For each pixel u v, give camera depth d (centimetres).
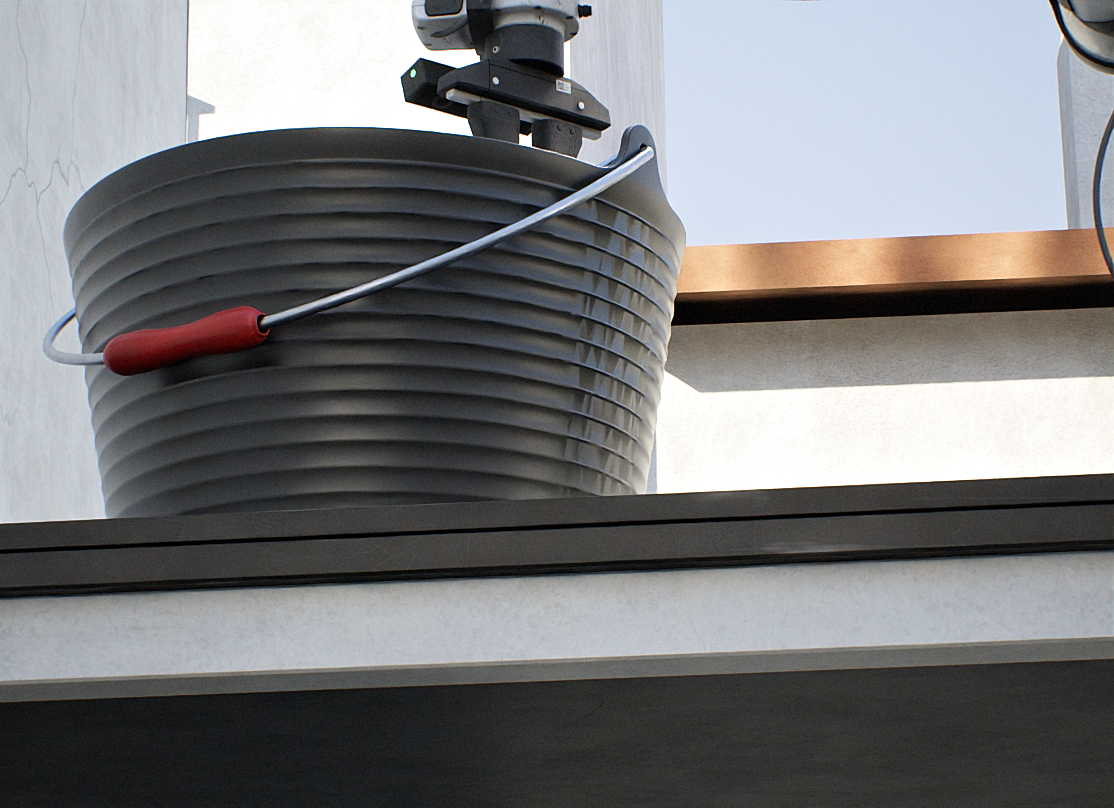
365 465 145.6
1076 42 239.4
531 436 148.4
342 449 145.8
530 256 149.3
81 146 395.6
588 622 127.2
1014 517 125.3
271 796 180.4
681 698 154.1
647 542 126.9
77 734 160.8
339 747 165.6
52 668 129.4
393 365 146.4
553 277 149.9
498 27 236.6
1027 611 125.1
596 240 152.0
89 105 401.0
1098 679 151.1
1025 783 180.1
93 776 173.0
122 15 422.6
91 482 393.4
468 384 147.1
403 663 127.6
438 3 237.1
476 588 128.2
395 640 128.0
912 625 125.5
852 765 173.4
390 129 147.7
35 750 165.1
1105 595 125.0
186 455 148.7
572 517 127.5
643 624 126.9
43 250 373.7
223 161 149.0
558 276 150.1
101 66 408.8
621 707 156.1
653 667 128.2
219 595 129.4
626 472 154.1
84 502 389.3
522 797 182.1
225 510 147.1
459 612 128.0
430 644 127.7
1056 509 125.2
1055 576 125.4
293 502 145.8
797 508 126.4
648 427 157.0
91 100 402.2
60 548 134.8
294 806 184.0
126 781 174.8
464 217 148.0
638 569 127.7
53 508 373.3
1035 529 125.1
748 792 181.7
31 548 129.9
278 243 147.6
